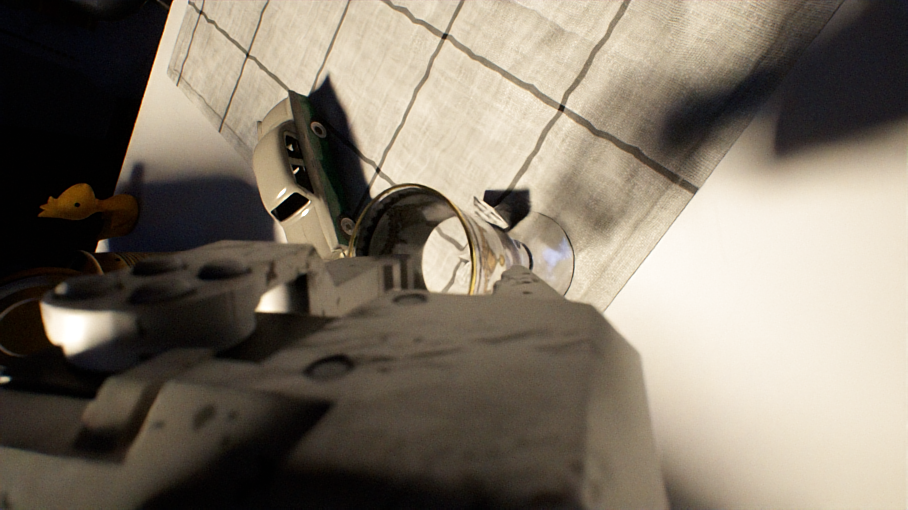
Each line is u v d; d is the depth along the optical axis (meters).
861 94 0.141
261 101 0.303
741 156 0.158
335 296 0.093
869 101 0.140
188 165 0.353
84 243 1.797
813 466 0.146
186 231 0.354
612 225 0.180
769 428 0.153
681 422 0.167
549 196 0.194
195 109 0.349
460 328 0.055
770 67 0.153
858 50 0.142
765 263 0.154
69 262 0.282
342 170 0.261
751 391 0.155
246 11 0.313
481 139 0.212
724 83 0.160
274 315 0.072
